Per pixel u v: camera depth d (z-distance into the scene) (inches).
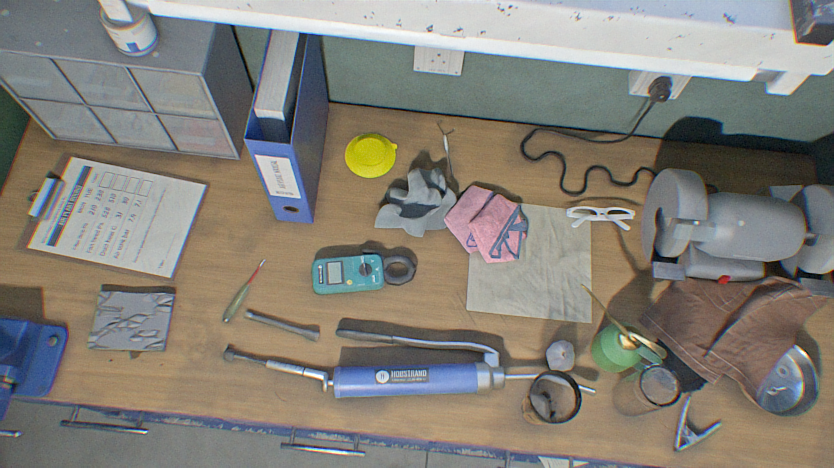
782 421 47.89
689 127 55.40
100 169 52.90
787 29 19.52
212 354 47.76
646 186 54.94
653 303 50.84
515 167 55.04
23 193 51.96
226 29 47.10
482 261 51.54
